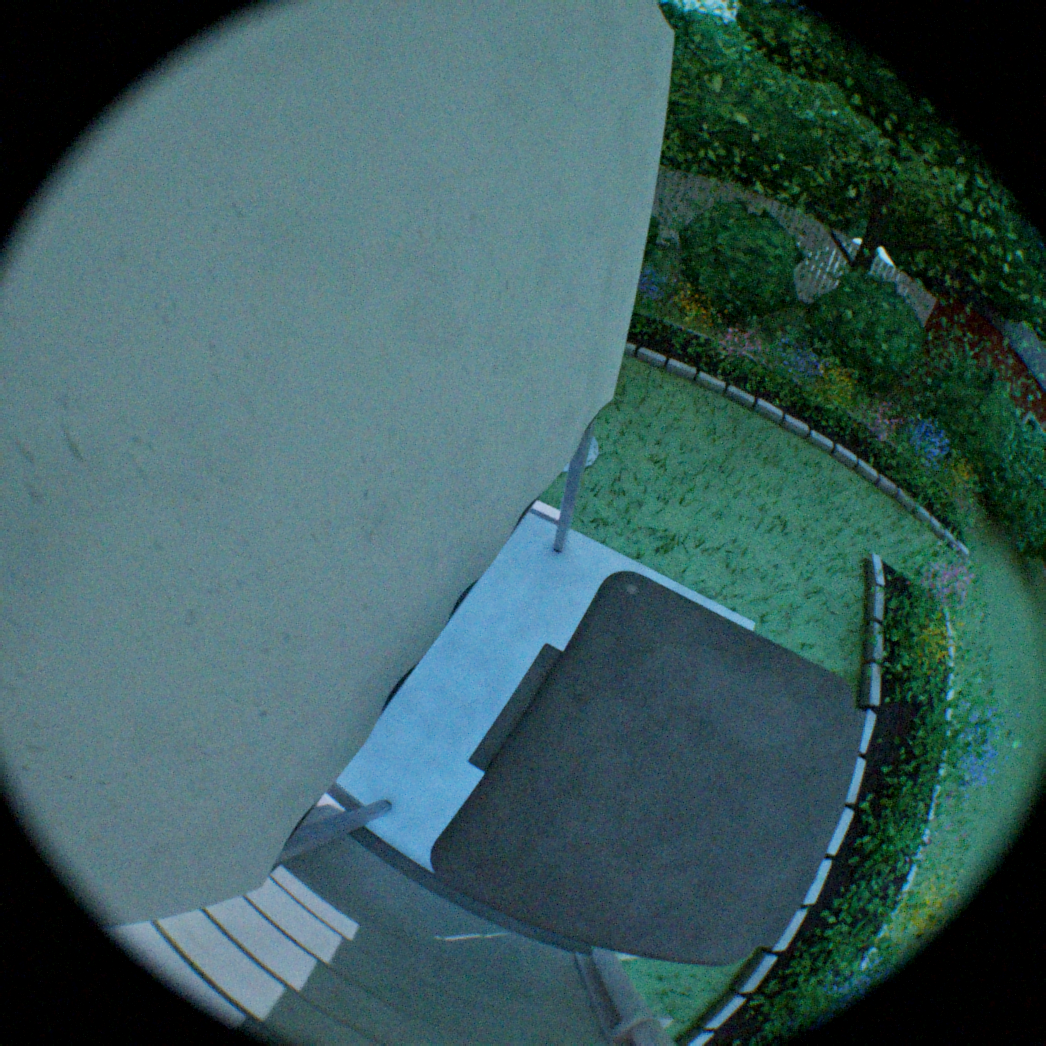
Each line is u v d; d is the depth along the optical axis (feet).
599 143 0.793
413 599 1.296
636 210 1.439
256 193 0.248
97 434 0.230
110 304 0.171
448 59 0.260
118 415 0.252
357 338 0.582
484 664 3.993
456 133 0.426
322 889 1.304
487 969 1.140
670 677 1.241
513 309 0.993
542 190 0.780
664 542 4.960
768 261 6.875
